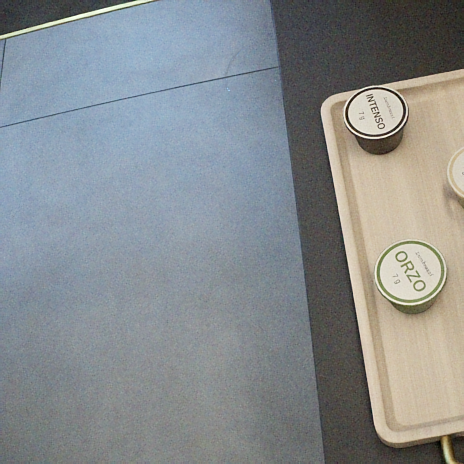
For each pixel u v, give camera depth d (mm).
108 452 1430
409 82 520
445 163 500
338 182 499
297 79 560
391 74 545
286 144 1635
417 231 484
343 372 462
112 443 1436
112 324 1542
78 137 1761
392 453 435
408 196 496
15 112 1837
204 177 1642
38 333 1568
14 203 1721
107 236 1631
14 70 1899
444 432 418
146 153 1700
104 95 1797
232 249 1557
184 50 1804
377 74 548
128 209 1649
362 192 504
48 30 1933
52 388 1510
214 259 1556
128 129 1739
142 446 1422
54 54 1891
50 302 1593
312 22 580
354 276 469
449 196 489
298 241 1534
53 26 1936
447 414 432
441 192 492
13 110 1841
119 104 1776
